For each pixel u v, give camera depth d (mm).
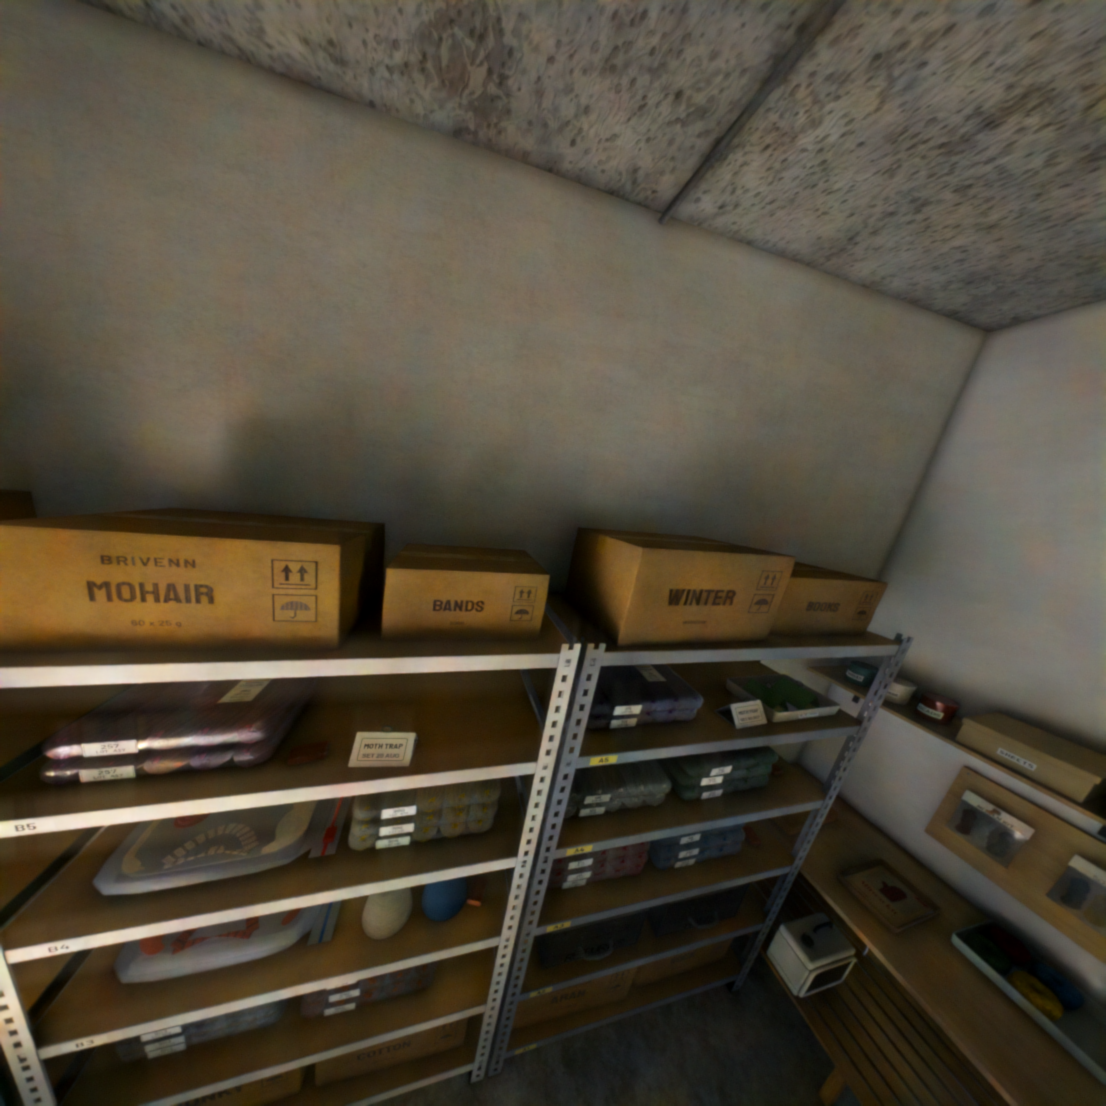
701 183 829
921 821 1345
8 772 658
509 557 879
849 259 1018
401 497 974
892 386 1270
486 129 756
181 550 542
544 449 1031
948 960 1033
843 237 942
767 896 1607
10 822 558
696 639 847
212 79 672
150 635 567
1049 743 1010
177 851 763
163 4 602
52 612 529
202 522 667
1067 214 811
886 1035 1210
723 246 988
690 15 549
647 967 1276
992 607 1227
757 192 837
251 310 783
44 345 721
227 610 581
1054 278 1009
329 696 948
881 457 1355
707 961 1383
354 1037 935
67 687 877
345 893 768
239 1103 959
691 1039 1263
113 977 799
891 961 1017
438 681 1073
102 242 699
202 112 681
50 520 549
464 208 822
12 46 607
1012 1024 910
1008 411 1238
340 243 787
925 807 1338
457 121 745
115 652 562
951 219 855
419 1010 995
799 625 983
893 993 1316
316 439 885
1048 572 1121
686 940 1220
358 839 833
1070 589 1079
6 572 503
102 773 628
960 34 539
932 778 1328
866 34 549
